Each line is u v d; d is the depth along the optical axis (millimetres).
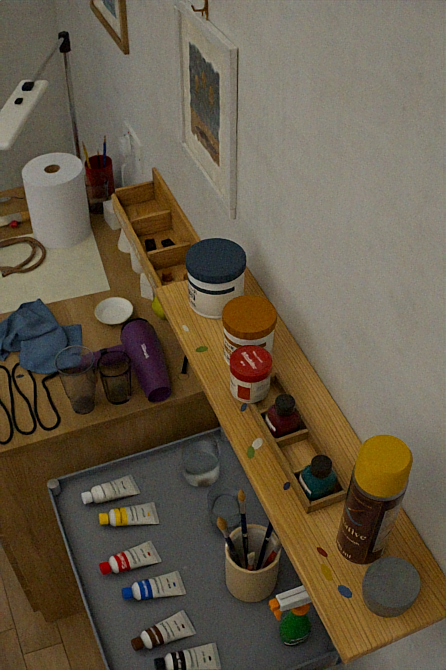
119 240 1992
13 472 1623
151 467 1609
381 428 1003
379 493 822
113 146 2182
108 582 1420
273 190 1131
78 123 2680
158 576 1418
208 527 1509
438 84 672
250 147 1169
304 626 1286
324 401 1128
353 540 905
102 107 2185
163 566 1447
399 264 842
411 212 786
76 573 1409
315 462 977
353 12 769
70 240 1992
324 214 989
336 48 828
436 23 643
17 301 1861
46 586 2007
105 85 2064
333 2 801
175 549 1473
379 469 804
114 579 1425
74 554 1461
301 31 894
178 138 1527
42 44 2628
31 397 1649
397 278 855
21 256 1983
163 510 1535
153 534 1496
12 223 2050
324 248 1019
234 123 1189
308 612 1379
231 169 1251
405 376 901
